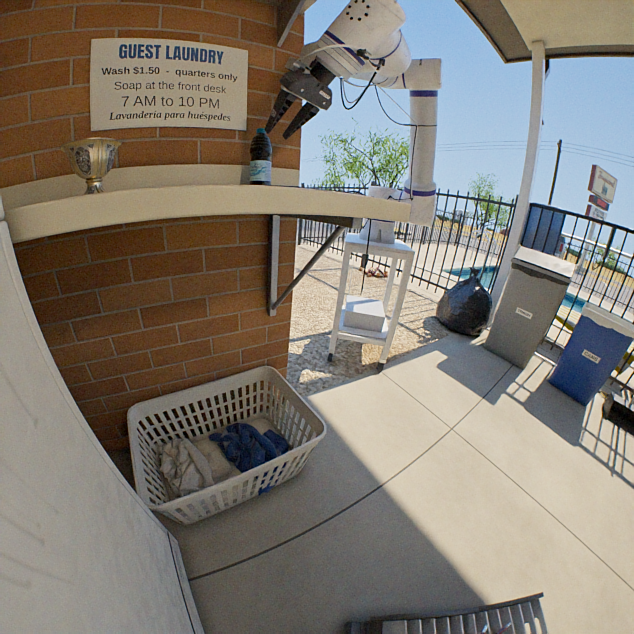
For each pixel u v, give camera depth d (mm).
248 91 514
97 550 179
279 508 703
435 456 840
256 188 267
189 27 371
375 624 327
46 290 521
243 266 753
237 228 690
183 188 234
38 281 502
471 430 932
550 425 857
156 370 778
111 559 196
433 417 1031
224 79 473
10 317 160
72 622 88
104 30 300
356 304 1426
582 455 646
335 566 529
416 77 598
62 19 241
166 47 378
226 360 886
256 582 494
